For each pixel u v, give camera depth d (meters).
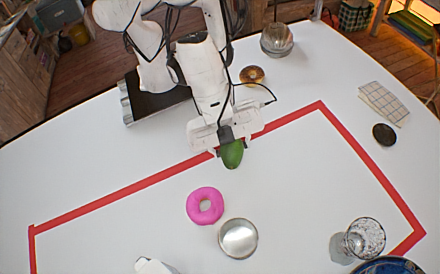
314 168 0.630
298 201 0.584
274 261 0.506
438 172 0.558
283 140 0.694
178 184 0.650
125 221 0.599
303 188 0.602
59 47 2.745
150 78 0.779
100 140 0.775
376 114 0.709
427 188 0.539
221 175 0.652
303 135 0.696
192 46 0.444
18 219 0.621
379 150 0.633
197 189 0.599
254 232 0.520
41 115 1.941
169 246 0.552
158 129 0.771
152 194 0.640
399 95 0.745
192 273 0.509
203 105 0.503
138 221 0.597
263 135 0.712
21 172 0.735
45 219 0.617
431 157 0.590
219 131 0.502
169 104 0.780
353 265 0.470
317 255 0.499
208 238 0.556
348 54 0.899
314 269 0.482
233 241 0.539
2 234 0.589
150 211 0.611
